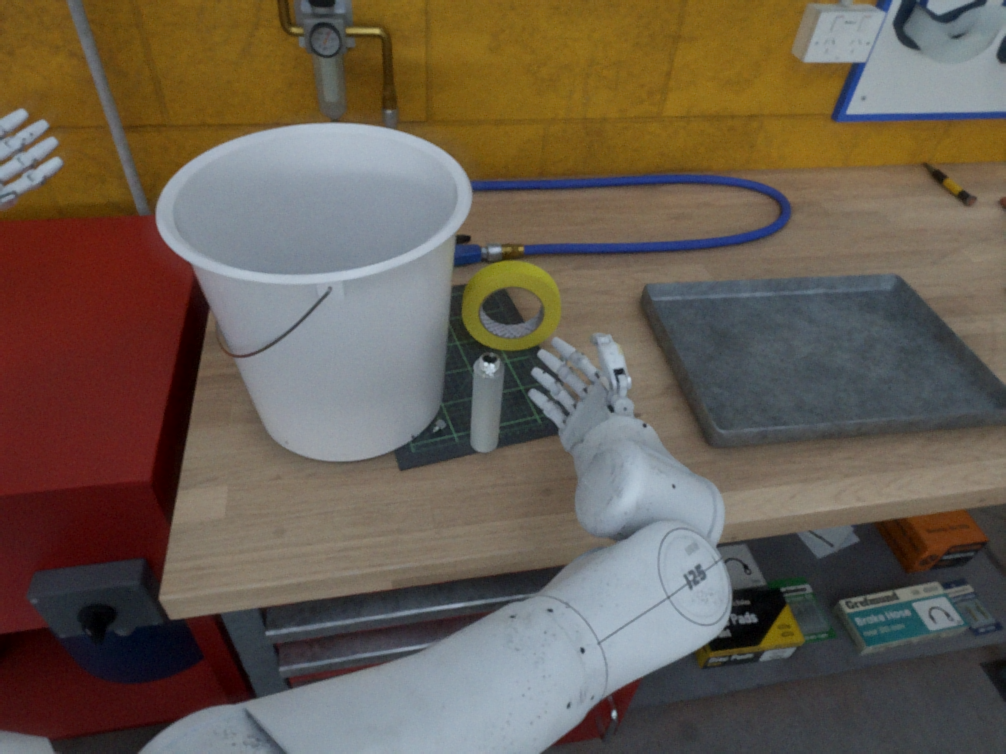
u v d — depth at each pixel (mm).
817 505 740
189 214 645
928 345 949
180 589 623
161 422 773
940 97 1261
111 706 1188
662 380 867
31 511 722
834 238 1146
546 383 743
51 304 905
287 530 675
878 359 920
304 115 1084
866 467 784
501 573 699
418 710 332
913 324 982
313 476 724
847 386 877
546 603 423
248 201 722
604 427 582
